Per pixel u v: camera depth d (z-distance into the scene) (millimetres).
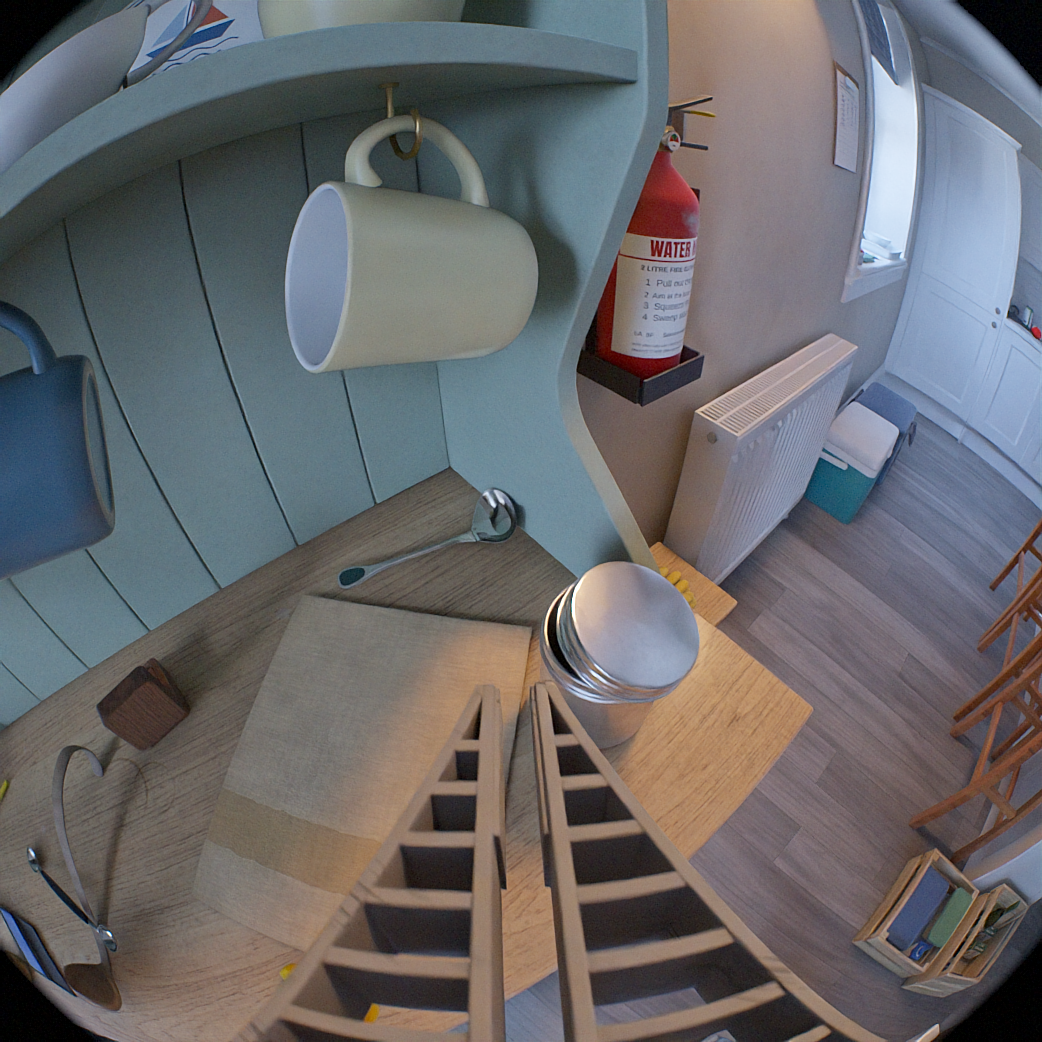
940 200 1479
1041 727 638
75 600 313
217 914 214
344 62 99
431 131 164
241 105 109
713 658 377
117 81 72
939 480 1876
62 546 128
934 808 771
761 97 538
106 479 166
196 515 375
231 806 279
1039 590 886
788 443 1090
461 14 139
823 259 1008
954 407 2066
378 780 307
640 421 833
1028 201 931
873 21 611
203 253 265
